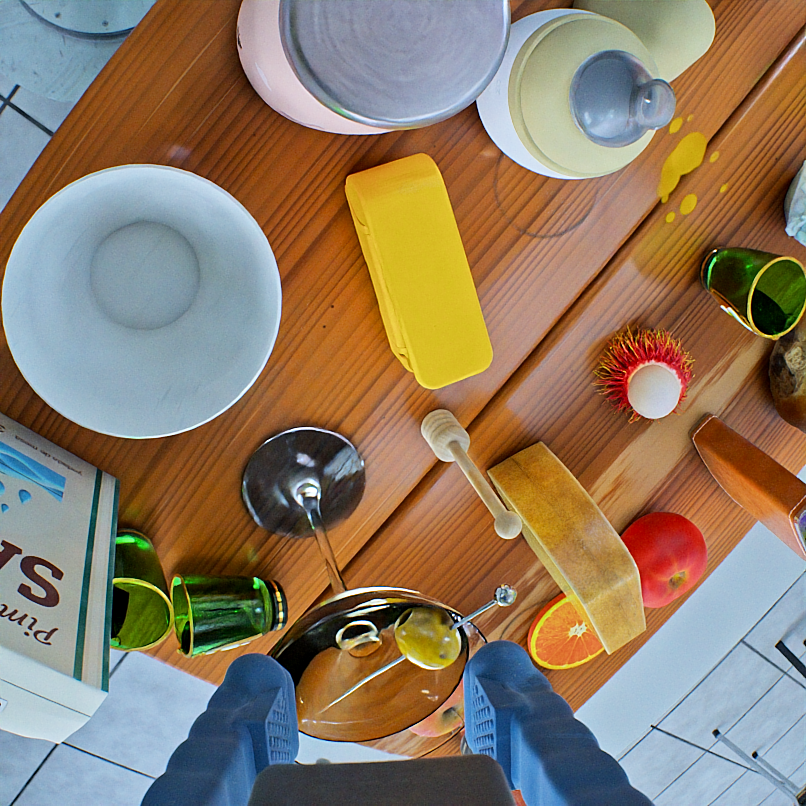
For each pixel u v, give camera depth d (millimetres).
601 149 303
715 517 534
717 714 2363
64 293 326
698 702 2286
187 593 390
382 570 464
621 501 497
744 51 386
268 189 351
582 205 400
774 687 2416
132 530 397
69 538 312
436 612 276
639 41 295
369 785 83
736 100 398
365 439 422
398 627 274
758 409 502
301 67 221
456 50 231
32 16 981
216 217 323
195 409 336
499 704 187
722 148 409
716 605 803
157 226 340
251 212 353
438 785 83
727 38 380
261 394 394
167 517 407
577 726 171
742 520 545
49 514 315
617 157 309
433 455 439
